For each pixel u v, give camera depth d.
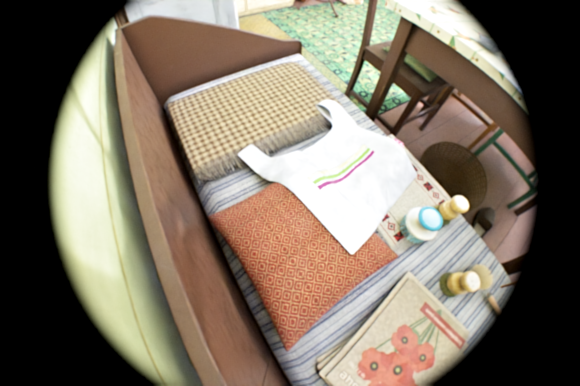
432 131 1.332
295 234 0.434
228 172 0.603
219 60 0.791
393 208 0.564
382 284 0.473
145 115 0.444
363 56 1.017
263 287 0.405
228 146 0.610
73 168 0.197
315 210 0.460
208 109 0.680
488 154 1.266
